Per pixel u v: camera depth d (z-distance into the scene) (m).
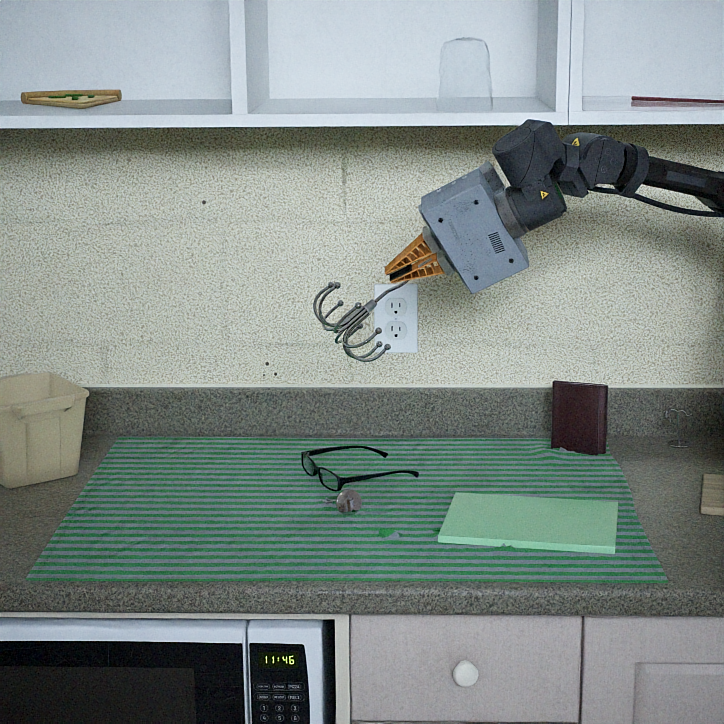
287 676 1.802
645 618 1.740
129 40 2.176
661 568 1.760
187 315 2.293
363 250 2.255
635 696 1.773
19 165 2.241
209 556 1.811
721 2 2.129
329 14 2.155
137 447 2.256
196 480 2.098
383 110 1.938
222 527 1.910
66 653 1.806
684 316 2.263
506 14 2.145
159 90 2.193
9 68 2.193
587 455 2.194
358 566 1.775
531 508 1.939
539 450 2.206
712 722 1.773
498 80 2.170
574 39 1.857
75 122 1.909
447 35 2.156
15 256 2.279
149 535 1.884
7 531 1.906
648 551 1.814
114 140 2.226
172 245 2.265
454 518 1.904
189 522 1.930
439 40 2.158
